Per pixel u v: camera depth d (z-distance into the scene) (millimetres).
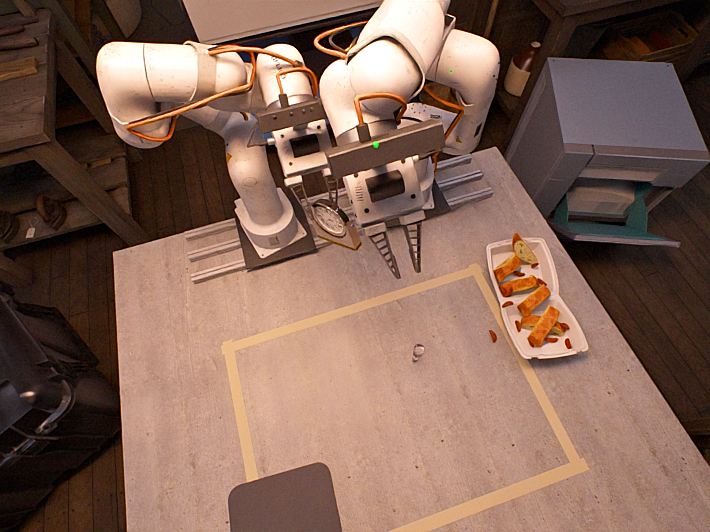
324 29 2027
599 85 1559
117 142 1967
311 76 597
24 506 1292
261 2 1397
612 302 1768
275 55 567
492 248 950
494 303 933
